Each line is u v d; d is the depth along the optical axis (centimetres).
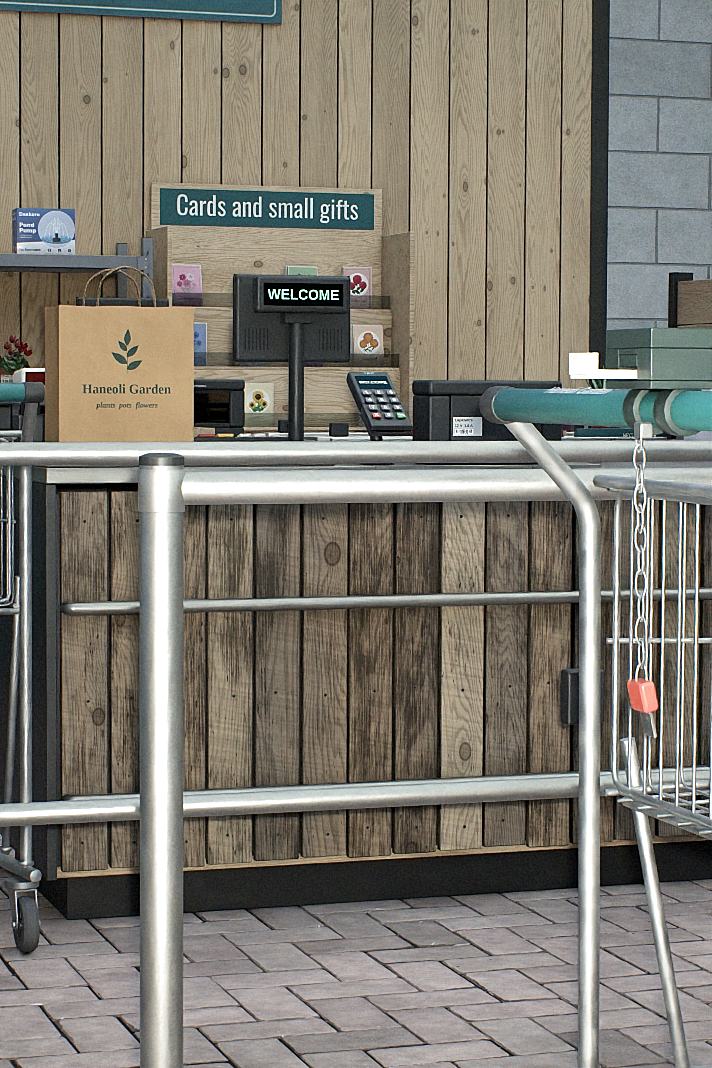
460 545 485.5
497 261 925.5
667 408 200.3
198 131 887.0
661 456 371.3
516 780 367.9
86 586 463.1
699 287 668.7
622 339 204.3
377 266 908.6
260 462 352.5
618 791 244.1
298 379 512.3
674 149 945.1
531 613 491.3
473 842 490.1
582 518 243.4
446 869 495.1
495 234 924.6
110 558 464.7
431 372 919.9
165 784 235.8
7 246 868.3
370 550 480.1
